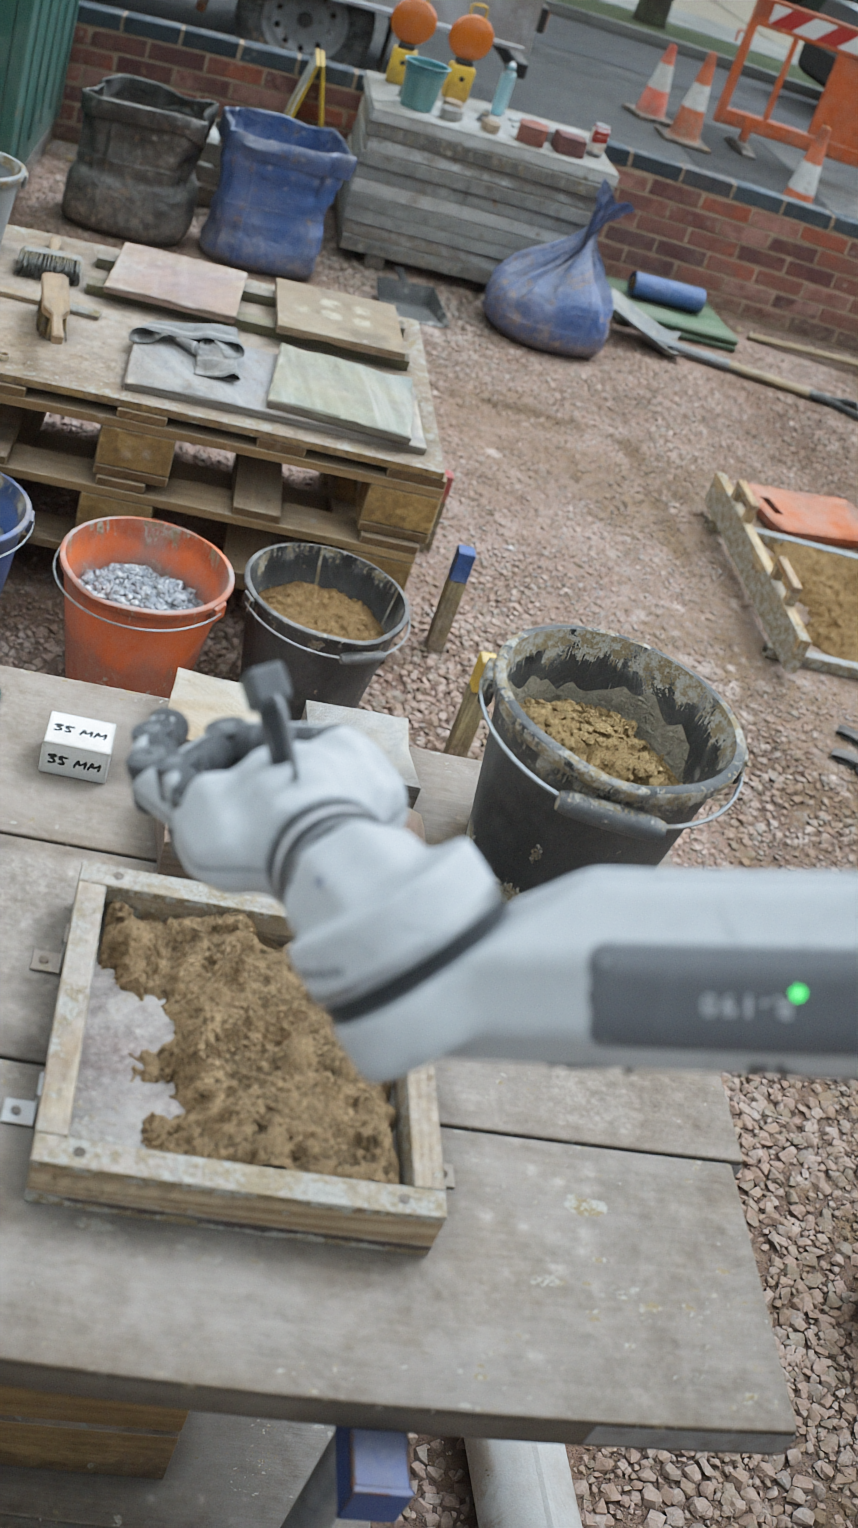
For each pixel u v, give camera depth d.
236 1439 1.307
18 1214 0.880
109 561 2.646
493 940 0.525
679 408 4.677
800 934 0.491
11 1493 1.205
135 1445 1.206
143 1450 1.213
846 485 4.566
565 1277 0.953
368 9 6.523
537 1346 0.903
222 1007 1.020
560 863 1.188
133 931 1.048
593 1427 0.874
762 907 0.501
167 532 2.647
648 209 5.473
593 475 4.036
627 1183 1.033
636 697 1.304
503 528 3.611
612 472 4.092
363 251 4.908
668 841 1.193
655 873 0.536
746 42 8.623
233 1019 1.008
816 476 4.549
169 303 2.928
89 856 1.155
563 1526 1.482
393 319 3.167
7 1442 1.193
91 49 5.042
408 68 4.657
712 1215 1.029
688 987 0.496
